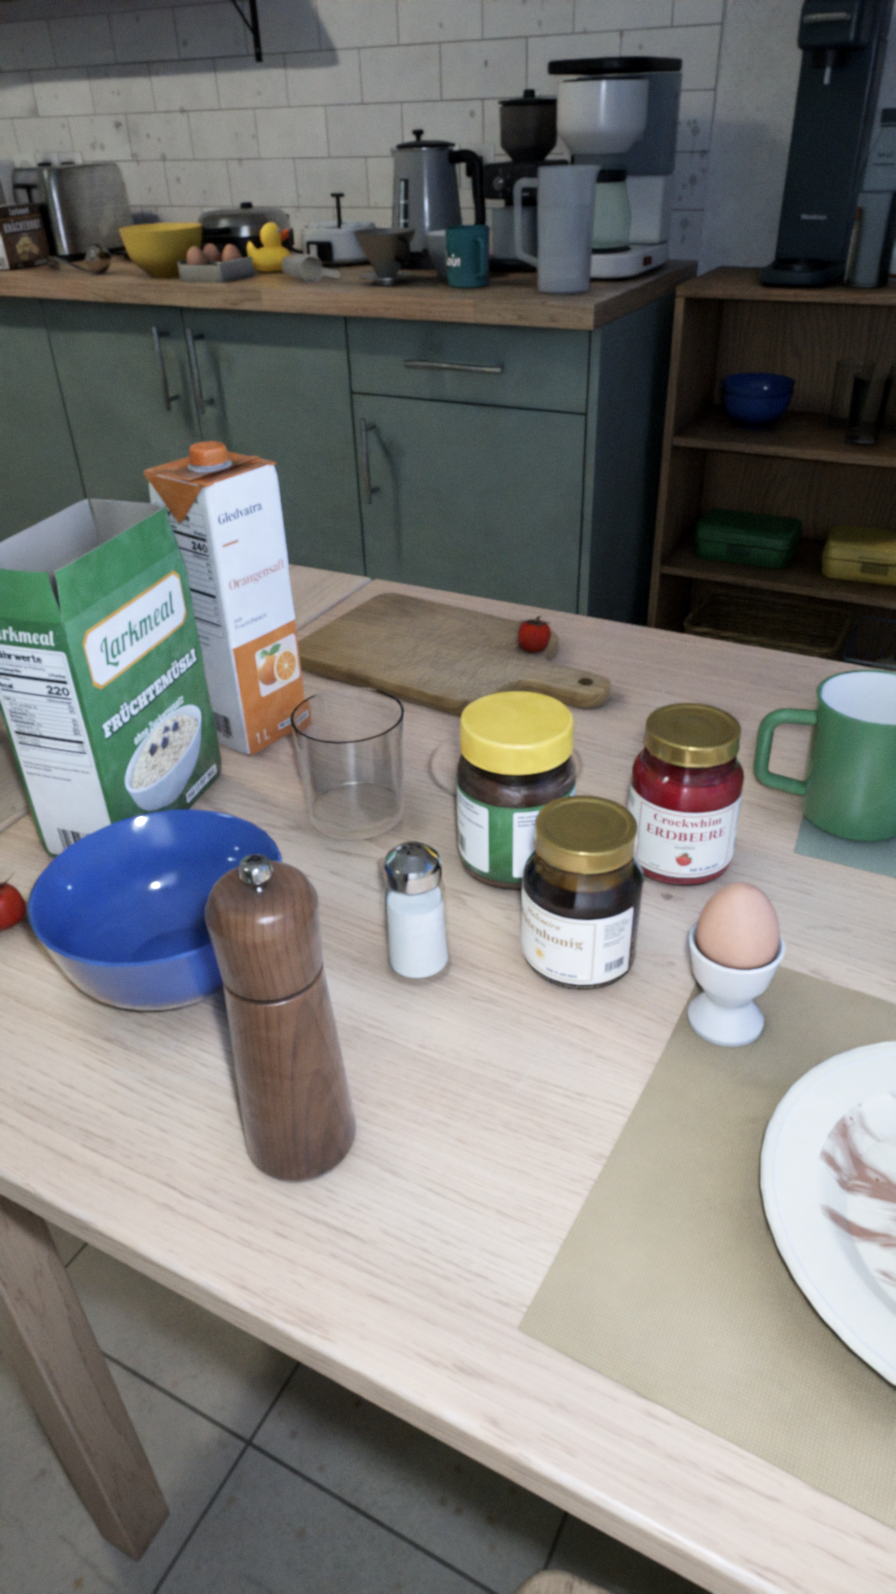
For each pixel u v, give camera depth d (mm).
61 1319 800
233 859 645
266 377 2091
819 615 2337
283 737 854
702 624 2406
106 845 631
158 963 527
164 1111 535
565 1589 602
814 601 2356
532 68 2068
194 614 781
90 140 2624
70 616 604
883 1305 418
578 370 1783
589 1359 422
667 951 625
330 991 605
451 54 2125
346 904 671
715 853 659
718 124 1973
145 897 648
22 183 2329
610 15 1959
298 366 2043
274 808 767
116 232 2502
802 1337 426
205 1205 488
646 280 1885
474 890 679
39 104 2640
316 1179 498
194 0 2322
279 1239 472
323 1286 453
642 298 1869
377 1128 522
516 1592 603
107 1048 573
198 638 744
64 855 608
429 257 2091
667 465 2062
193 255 2046
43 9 2506
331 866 705
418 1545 1012
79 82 2555
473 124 2174
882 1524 371
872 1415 400
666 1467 388
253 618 779
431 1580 988
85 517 704
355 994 602
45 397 2407
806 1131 487
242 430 2188
